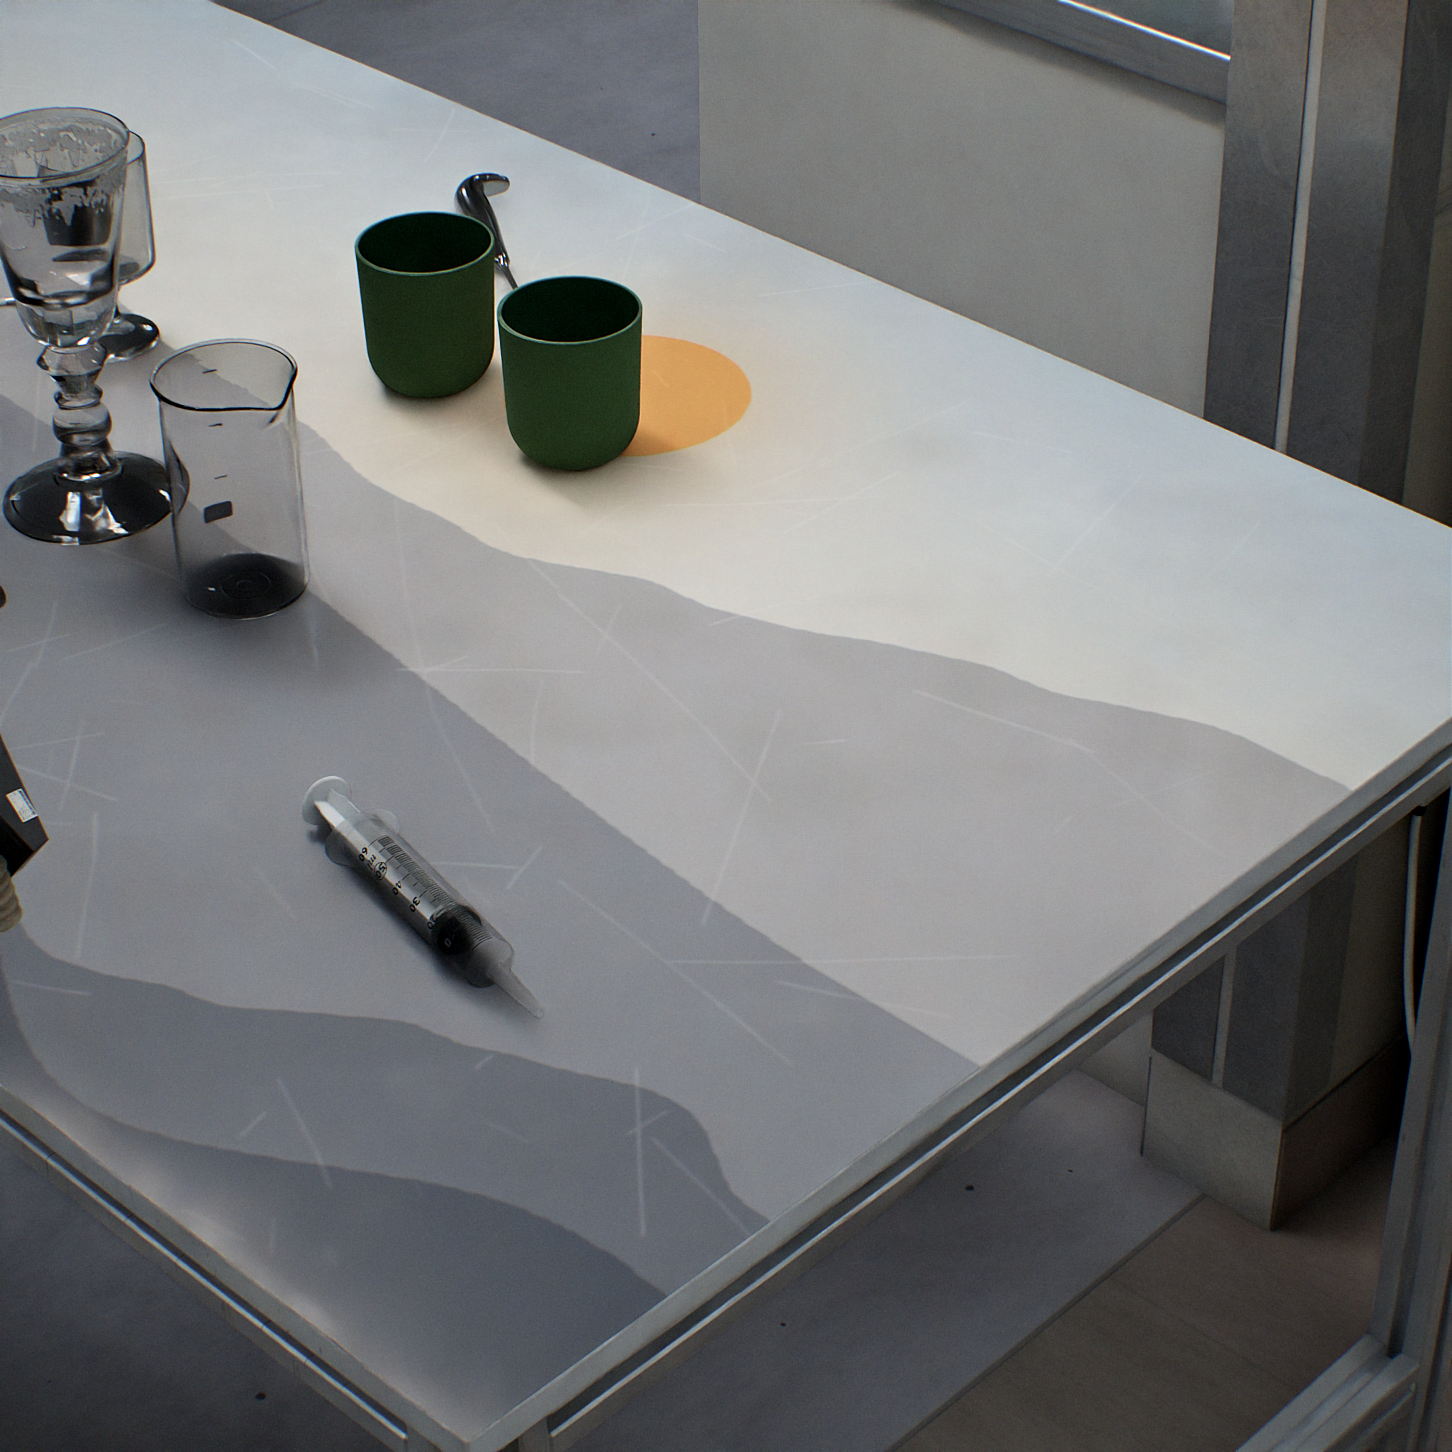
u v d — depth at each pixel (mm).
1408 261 2025
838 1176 1401
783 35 2349
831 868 1571
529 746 1652
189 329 2010
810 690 1691
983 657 1715
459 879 1565
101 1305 2402
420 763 1641
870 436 1899
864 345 1987
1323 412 2085
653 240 2102
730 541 1808
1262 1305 2399
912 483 1857
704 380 1953
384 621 1745
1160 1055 2465
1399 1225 2010
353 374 1962
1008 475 1863
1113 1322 2387
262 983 1502
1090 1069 2603
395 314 1892
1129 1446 2288
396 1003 1491
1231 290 2096
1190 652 1718
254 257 2088
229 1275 1362
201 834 1594
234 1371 2349
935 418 1916
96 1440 2293
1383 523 1821
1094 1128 2558
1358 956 2382
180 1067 1455
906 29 2262
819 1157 1407
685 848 1584
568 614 1750
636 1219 1376
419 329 1894
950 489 1851
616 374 1828
